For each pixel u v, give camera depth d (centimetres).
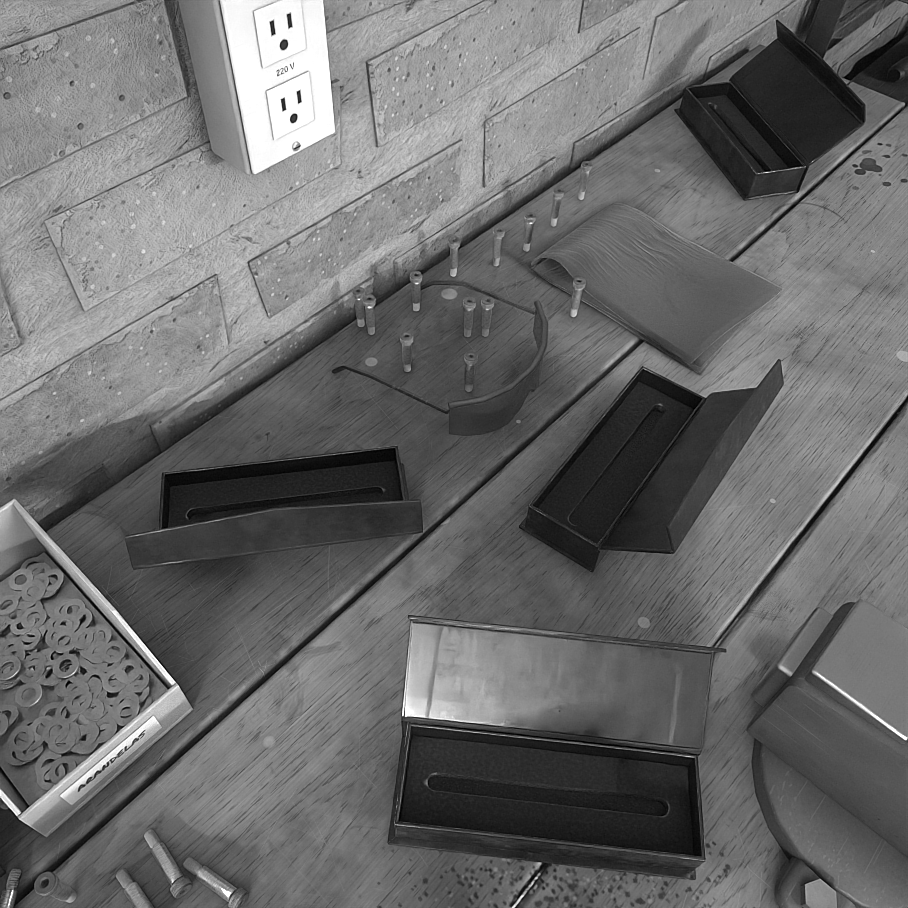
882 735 42.7
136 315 58.5
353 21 57.9
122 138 50.0
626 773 50.2
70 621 54.7
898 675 43.9
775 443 68.3
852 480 66.3
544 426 69.5
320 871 48.0
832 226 86.2
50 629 54.1
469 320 72.9
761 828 50.1
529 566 60.6
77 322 55.1
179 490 61.8
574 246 79.4
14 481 58.2
